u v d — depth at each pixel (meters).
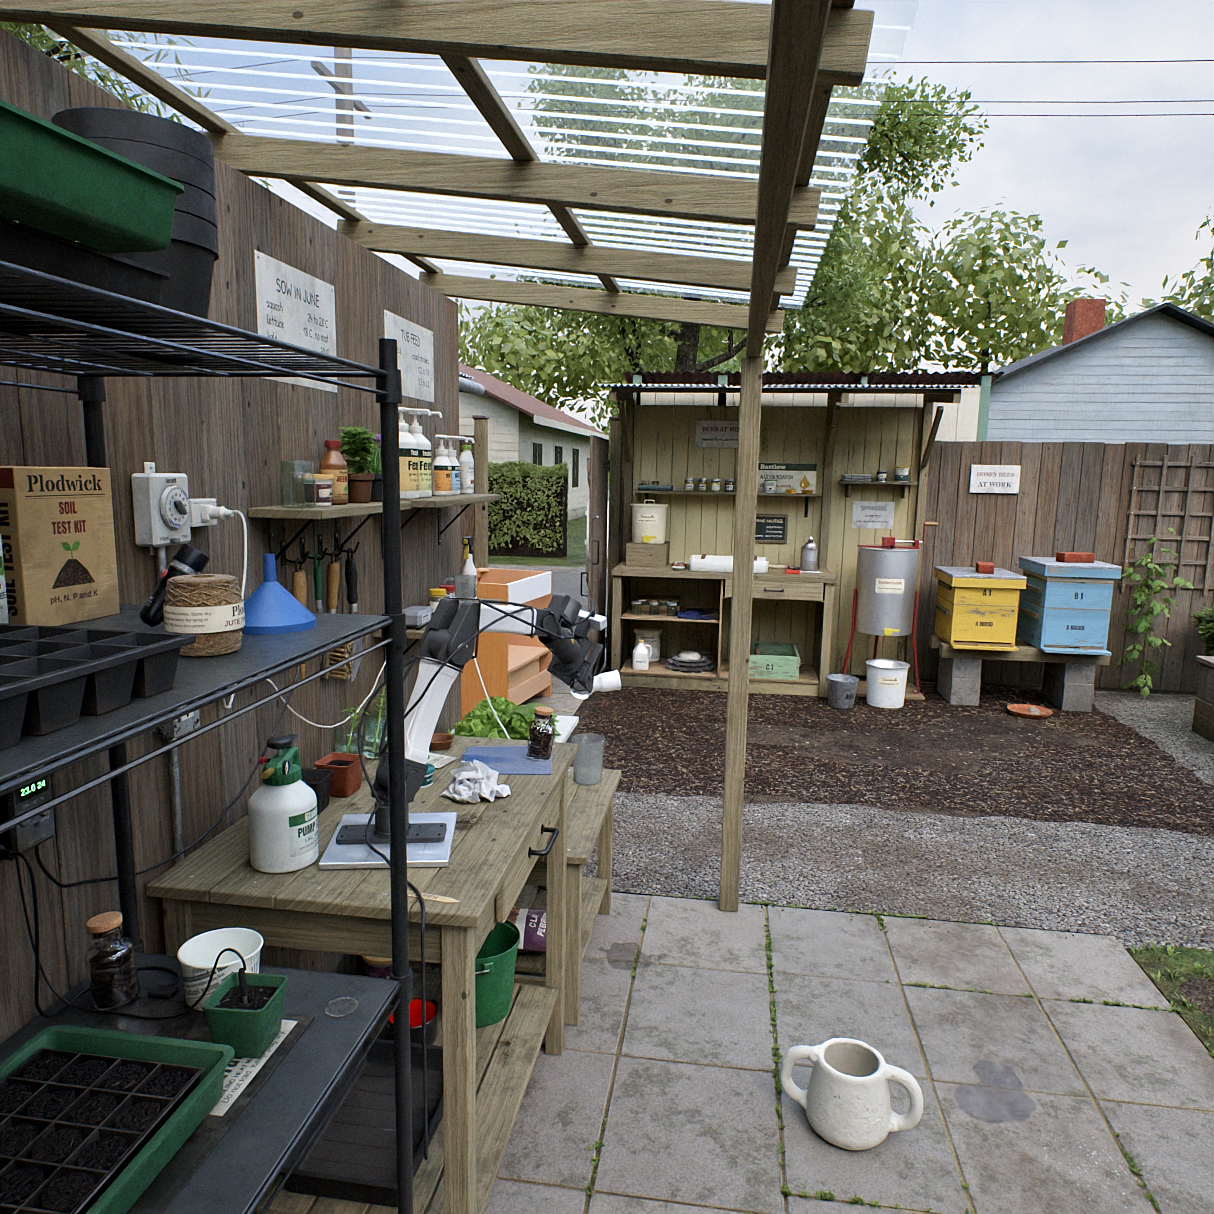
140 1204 0.920
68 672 0.677
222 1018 1.134
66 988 1.346
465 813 1.827
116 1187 0.870
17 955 1.249
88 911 1.386
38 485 1.084
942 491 6.528
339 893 1.478
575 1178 1.975
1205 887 3.442
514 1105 1.918
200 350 0.780
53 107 1.251
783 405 6.709
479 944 1.537
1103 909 3.252
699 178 1.650
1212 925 3.149
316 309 2.044
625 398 6.279
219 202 1.653
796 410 6.547
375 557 2.442
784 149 1.027
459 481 2.832
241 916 1.514
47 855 1.297
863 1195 1.942
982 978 2.790
